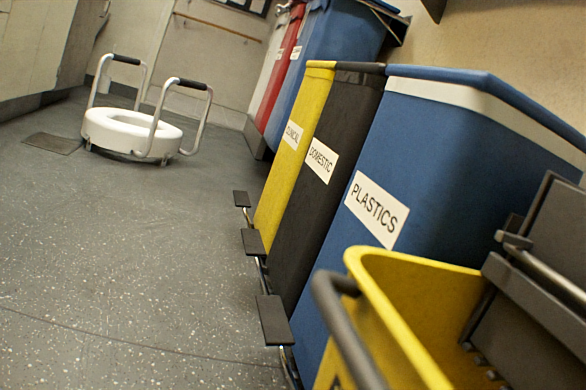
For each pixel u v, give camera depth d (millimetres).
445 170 415
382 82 638
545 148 422
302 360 603
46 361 464
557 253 323
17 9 1035
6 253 643
